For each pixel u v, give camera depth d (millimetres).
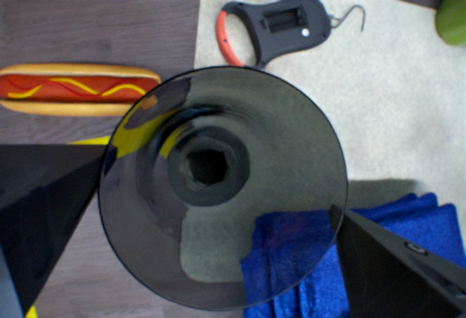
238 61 245
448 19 282
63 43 240
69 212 71
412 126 307
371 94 294
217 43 261
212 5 257
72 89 217
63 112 221
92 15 242
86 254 259
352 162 295
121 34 249
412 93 303
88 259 259
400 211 233
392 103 299
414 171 312
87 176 76
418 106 306
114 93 224
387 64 295
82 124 249
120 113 231
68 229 73
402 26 295
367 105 294
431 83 307
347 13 278
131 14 249
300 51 265
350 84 288
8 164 56
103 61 248
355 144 294
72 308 260
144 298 272
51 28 237
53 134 245
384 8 289
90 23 243
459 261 239
